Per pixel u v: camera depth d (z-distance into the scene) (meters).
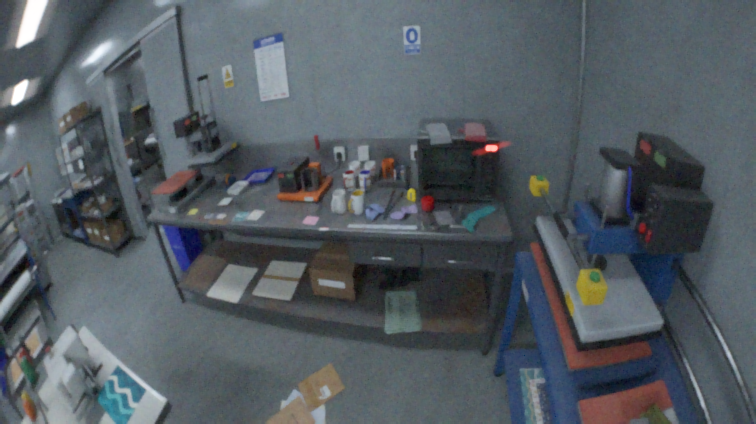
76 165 3.283
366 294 2.105
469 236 1.440
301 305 2.053
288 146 2.254
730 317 0.402
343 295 2.068
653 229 0.595
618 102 1.240
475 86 1.896
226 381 1.726
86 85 2.541
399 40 1.874
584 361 0.728
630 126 1.139
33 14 0.798
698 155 0.624
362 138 2.117
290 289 2.169
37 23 0.962
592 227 0.775
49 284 2.409
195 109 2.374
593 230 0.766
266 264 2.461
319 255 2.159
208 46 2.101
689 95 0.643
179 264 2.695
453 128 1.670
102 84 2.409
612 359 0.697
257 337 2.052
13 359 0.501
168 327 2.084
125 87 5.723
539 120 1.881
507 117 1.929
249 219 1.752
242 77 2.173
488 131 1.597
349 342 2.002
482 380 1.656
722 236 0.486
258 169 2.368
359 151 2.123
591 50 1.488
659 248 0.598
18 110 2.076
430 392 1.646
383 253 1.616
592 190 1.622
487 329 1.702
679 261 0.680
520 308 2.064
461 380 1.681
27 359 0.409
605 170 0.765
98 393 0.709
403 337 2.003
